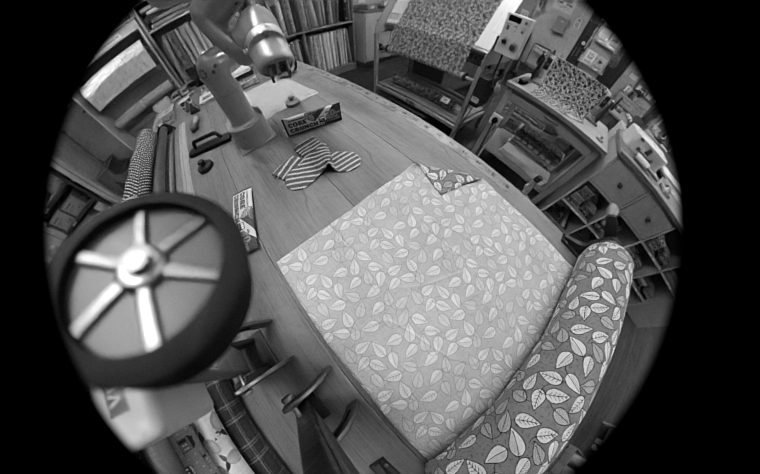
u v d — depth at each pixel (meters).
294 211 0.388
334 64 2.364
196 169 0.480
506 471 0.095
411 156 0.443
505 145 1.298
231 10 0.177
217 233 0.051
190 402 0.063
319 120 0.489
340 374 0.257
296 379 0.254
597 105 0.635
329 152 0.431
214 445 0.135
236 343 0.228
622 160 0.526
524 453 0.100
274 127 0.531
